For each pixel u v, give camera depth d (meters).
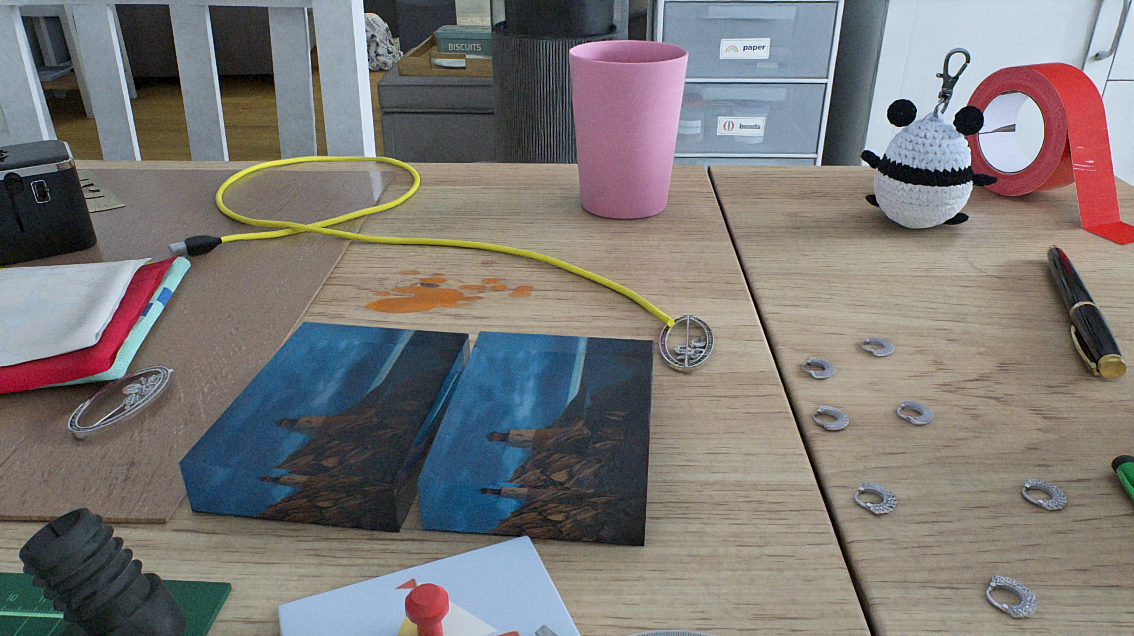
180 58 0.764
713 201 0.572
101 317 0.381
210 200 0.569
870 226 0.532
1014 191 0.570
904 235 0.519
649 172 0.527
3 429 0.338
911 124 0.510
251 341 0.400
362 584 0.257
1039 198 0.576
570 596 0.263
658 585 0.267
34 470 0.315
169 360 0.385
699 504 0.301
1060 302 0.439
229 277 0.462
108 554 0.229
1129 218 0.543
